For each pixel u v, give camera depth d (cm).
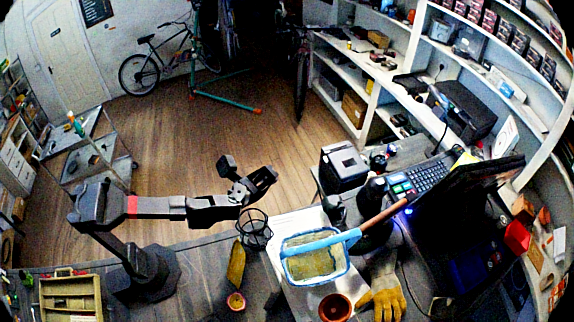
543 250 58.0
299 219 79.7
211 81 287.7
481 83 115.3
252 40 407.5
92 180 181.4
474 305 51.0
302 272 67.3
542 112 69.9
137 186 195.6
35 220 159.6
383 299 57.3
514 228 63.5
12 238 116.2
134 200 39.7
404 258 67.7
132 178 201.8
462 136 109.6
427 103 131.4
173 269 66.5
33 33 149.3
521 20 60.2
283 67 279.9
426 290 59.1
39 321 38.4
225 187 194.7
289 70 320.7
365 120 193.2
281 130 238.0
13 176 148.8
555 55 43.0
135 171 207.5
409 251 69.1
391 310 56.8
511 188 87.7
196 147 225.9
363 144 207.4
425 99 138.4
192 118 256.4
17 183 158.2
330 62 226.7
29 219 158.8
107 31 227.9
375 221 63.1
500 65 93.4
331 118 249.2
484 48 99.6
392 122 162.4
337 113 240.7
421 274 63.1
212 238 75.3
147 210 39.8
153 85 294.7
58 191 189.0
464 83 130.8
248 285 65.0
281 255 49.9
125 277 58.8
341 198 78.6
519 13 49.6
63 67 223.6
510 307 64.7
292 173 202.8
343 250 61.9
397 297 57.3
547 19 34.7
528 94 78.2
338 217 79.6
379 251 70.4
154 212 40.3
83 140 123.2
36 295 47.0
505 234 64.2
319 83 272.5
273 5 449.9
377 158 105.4
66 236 154.4
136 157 219.9
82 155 160.2
